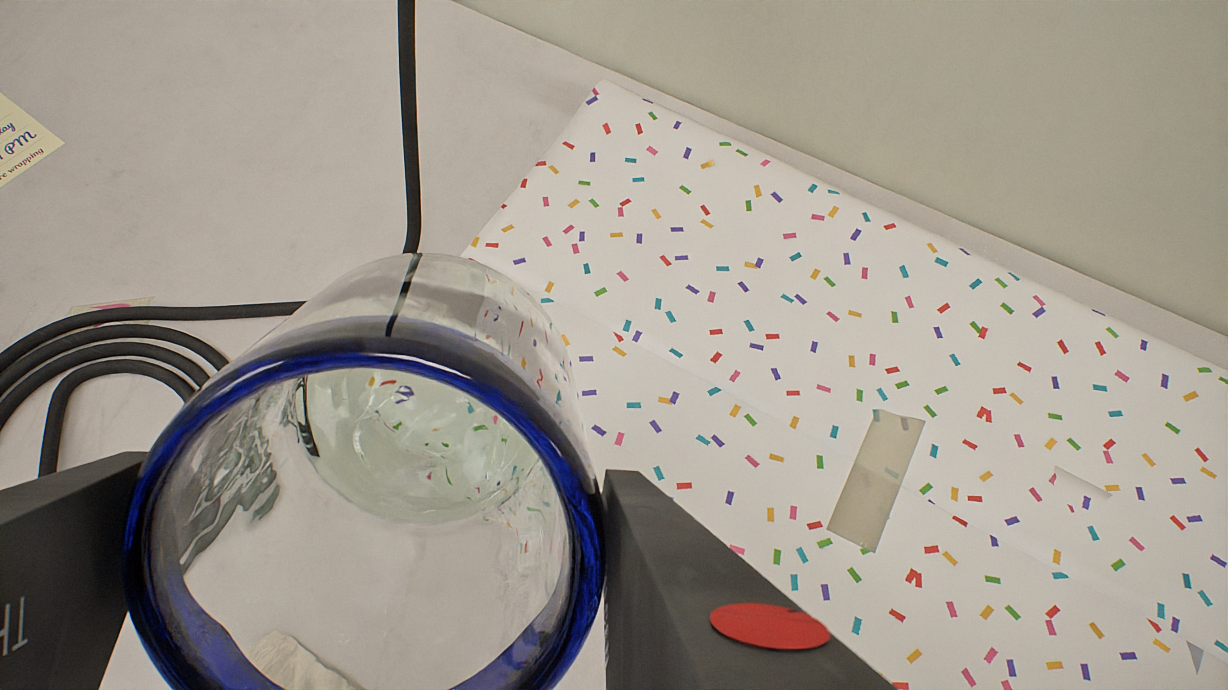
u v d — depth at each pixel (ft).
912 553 1.050
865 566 1.039
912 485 1.091
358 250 1.453
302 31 1.686
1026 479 1.101
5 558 0.375
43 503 0.406
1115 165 1.317
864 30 1.349
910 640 0.995
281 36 1.677
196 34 1.670
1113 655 1.000
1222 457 1.128
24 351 1.325
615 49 1.643
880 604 1.015
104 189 1.489
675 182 1.303
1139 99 1.219
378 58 1.661
